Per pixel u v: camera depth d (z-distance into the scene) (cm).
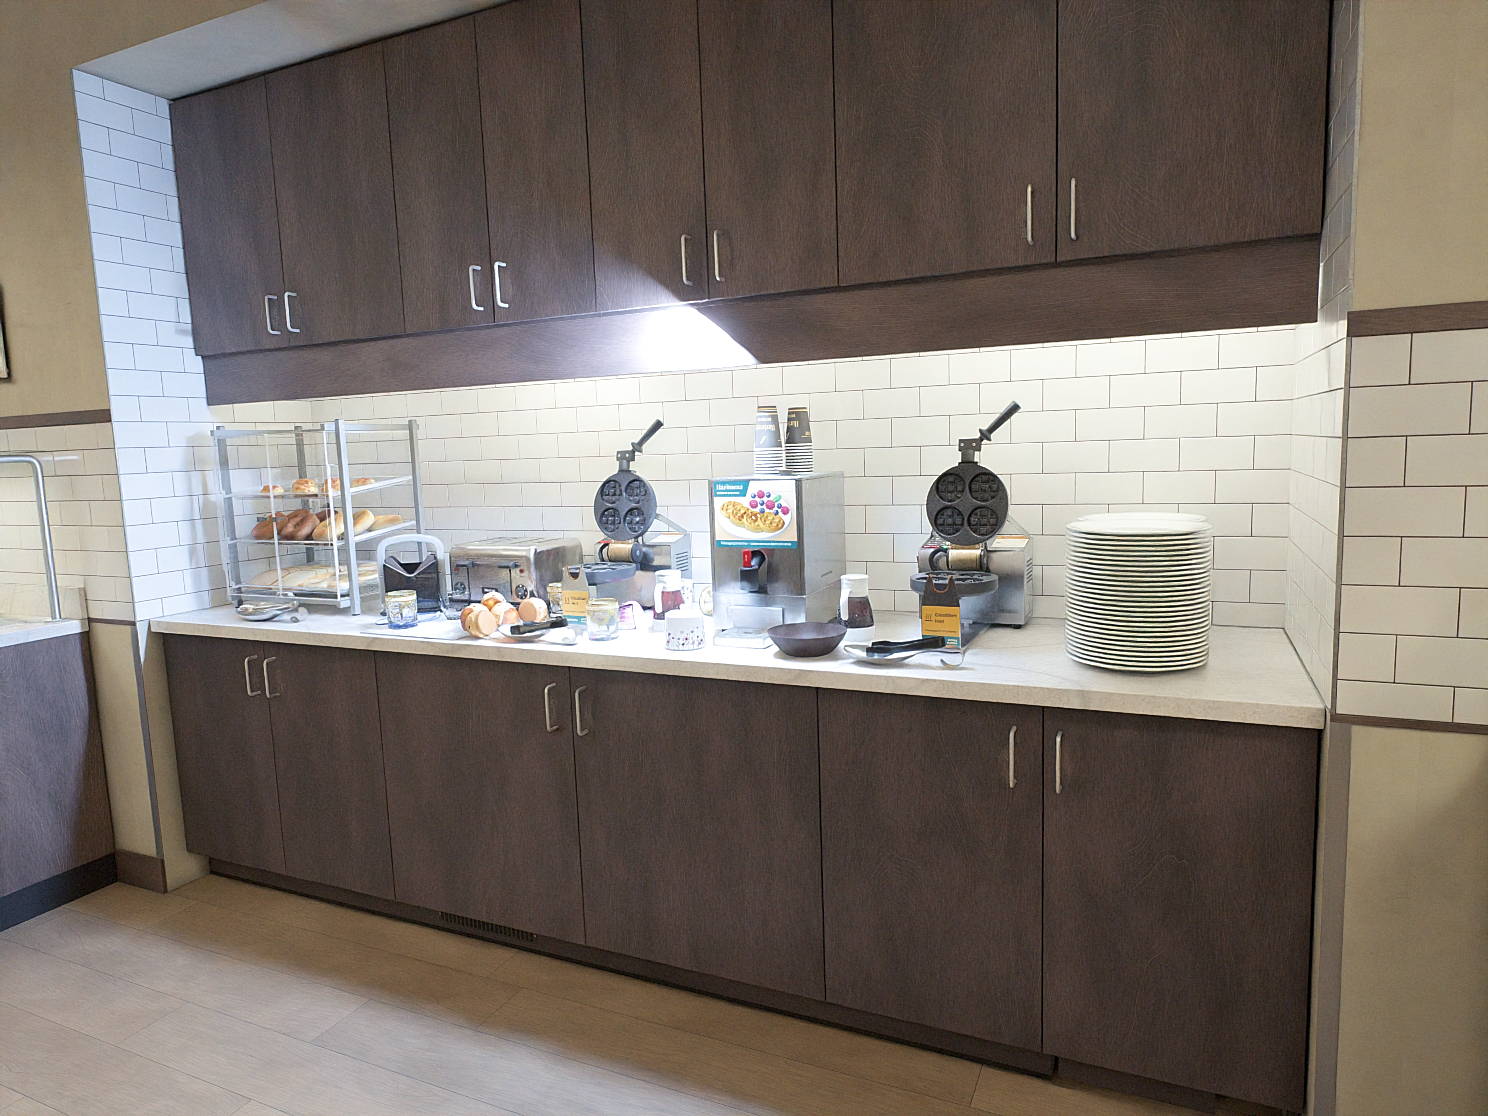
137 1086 198.9
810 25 197.8
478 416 301.7
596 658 213.3
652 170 217.7
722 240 212.5
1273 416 207.6
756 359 215.3
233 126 273.1
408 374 260.0
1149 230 175.6
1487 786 141.4
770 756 200.8
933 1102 185.5
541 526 296.6
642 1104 187.9
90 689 288.6
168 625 277.8
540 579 262.7
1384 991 150.7
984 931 185.3
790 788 199.7
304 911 273.1
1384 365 140.2
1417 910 147.3
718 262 213.6
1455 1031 147.2
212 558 299.7
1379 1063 152.3
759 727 201.0
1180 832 167.4
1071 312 185.5
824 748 195.1
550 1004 222.9
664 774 213.0
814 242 203.4
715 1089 191.5
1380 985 150.8
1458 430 137.4
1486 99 131.3
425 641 234.9
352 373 268.9
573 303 231.4
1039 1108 182.8
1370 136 137.4
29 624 280.1
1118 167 176.5
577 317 233.9
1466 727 141.3
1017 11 180.5
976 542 218.1
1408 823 146.3
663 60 213.0
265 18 234.1
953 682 178.6
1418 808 145.5
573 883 228.3
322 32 242.9
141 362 278.0
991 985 186.1
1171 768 166.6
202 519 296.4
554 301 233.7
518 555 260.6
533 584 260.4
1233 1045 168.1
